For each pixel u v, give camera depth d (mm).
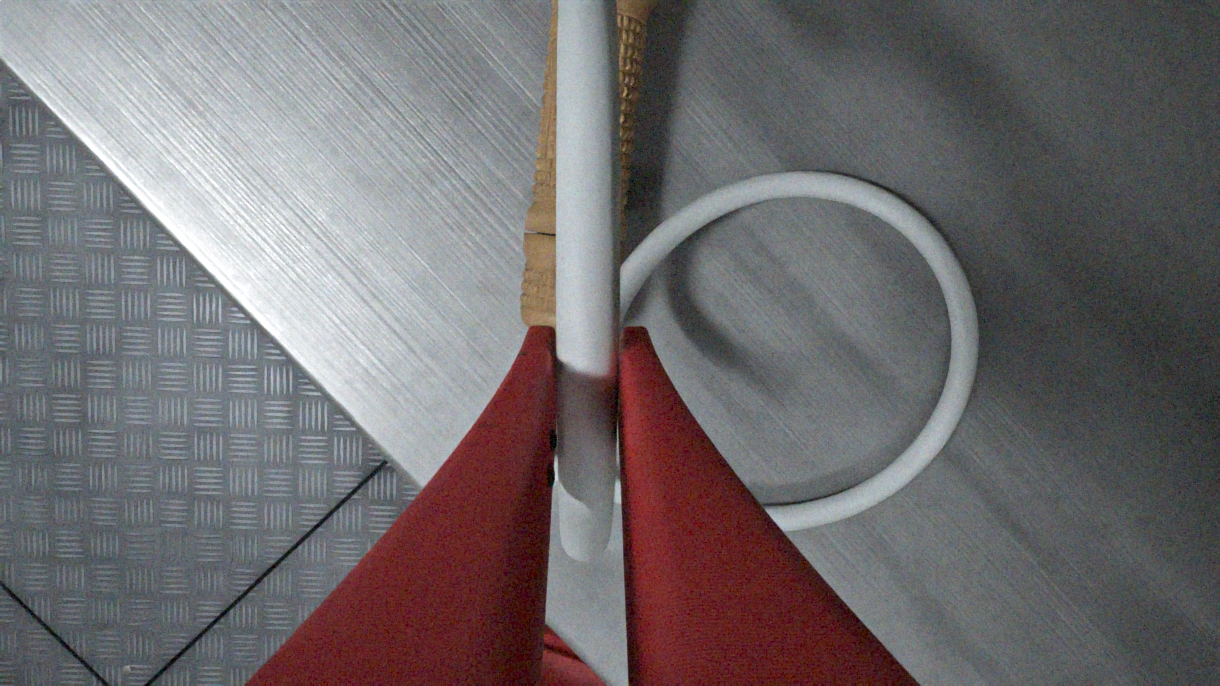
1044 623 293
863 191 270
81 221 1155
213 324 1171
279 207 274
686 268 279
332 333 278
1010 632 293
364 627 68
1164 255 282
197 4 268
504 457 90
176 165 272
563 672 1072
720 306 280
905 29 273
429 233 276
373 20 270
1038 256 281
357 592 72
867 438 285
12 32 268
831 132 276
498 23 270
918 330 282
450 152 274
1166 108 277
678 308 280
